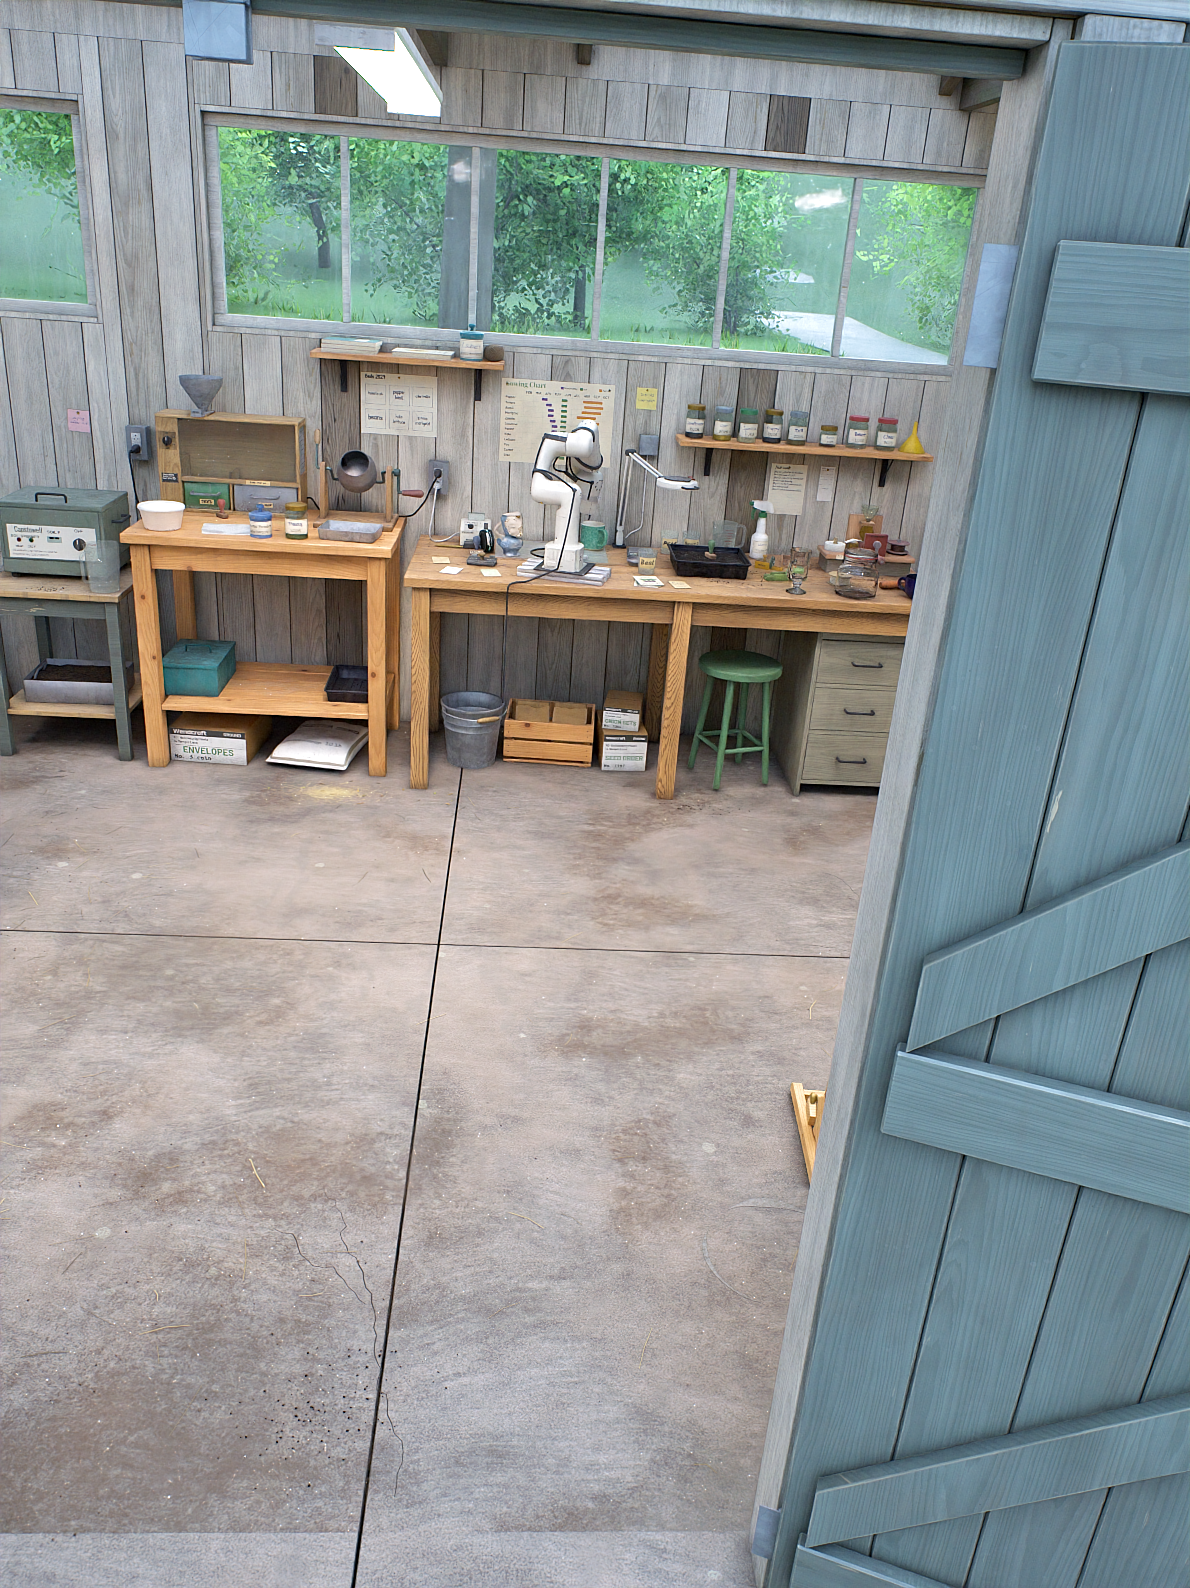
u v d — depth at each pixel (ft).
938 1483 4.996
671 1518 6.345
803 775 15.010
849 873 13.288
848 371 14.999
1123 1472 4.674
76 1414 6.653
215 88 13.449
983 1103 4.297
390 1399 6.879
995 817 3.993
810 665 14.589
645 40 3.402
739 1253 8.076
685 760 15.956
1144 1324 4.500
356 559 13.787
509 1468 6.541
